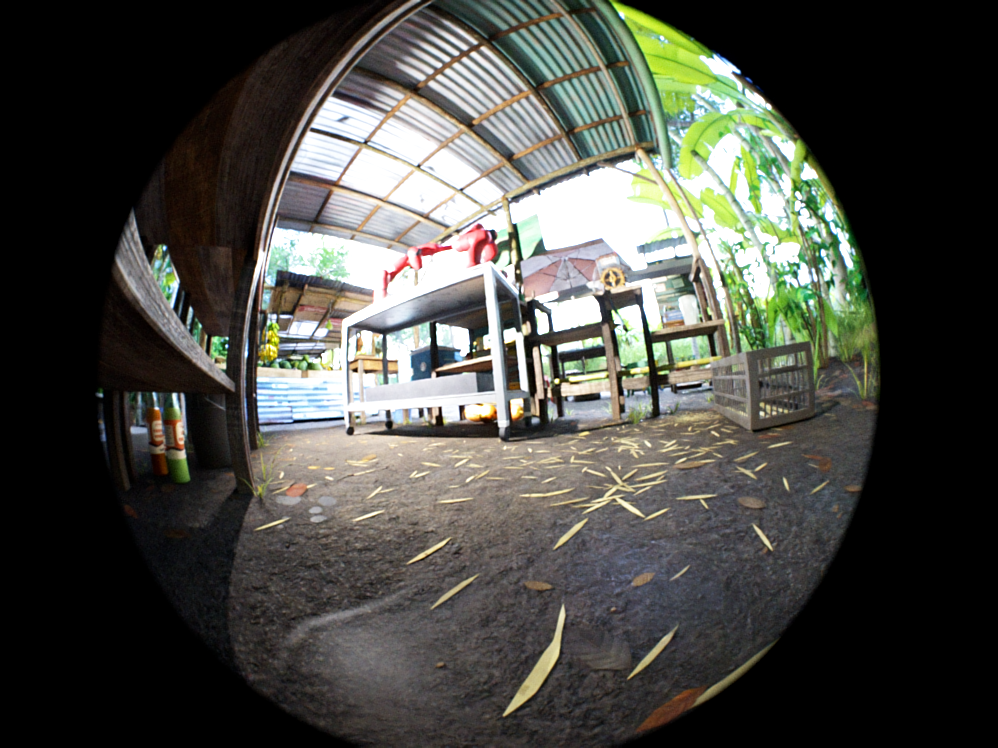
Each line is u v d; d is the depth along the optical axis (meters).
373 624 0.121
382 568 0.216
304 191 1.434
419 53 0.462
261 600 0.088
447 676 0.074
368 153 1.322
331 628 0.099
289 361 3.525
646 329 1.109
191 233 0.195
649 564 0.168
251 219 0.314
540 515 0.349
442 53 0.498
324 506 0.375
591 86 0.758
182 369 0.109
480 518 0.360
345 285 3.493
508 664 0.087
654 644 0.066
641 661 0.054
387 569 0.215
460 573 0.217
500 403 1.033
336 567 0.198
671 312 2.202
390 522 0.344
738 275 1.975
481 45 0.449
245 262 0.376
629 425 0.988
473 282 1.260
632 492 0.357
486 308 1.841
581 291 1.483
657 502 0.294
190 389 0.224
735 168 1.225
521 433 1.210
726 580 0.085
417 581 0.199
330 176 1.406
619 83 0.644
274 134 0.145
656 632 0.077
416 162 1.595
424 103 0.915
